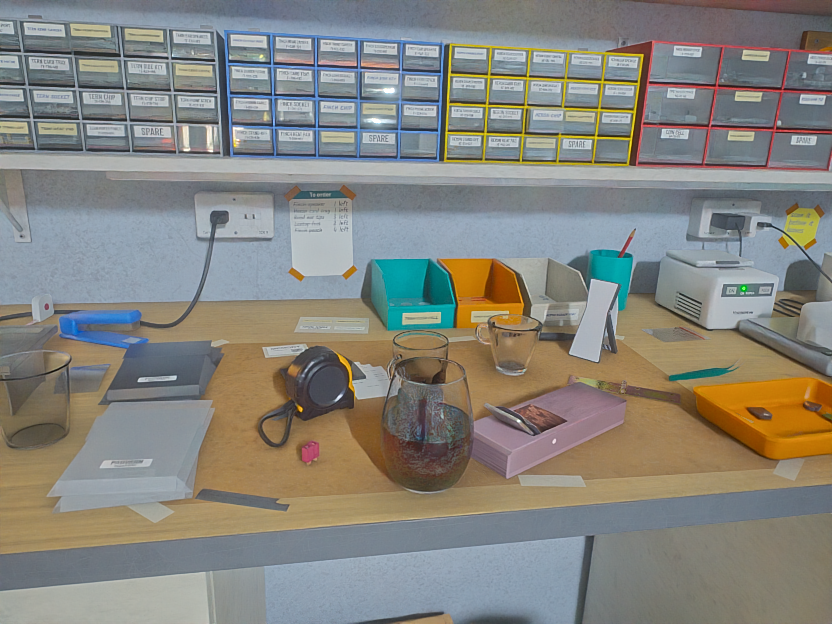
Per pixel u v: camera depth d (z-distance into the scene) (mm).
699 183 971
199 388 683
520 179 917
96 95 804
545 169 891
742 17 1081
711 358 866
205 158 810
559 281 1089
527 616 1400
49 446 581
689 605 1009
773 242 1227
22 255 984
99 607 497
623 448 613
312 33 965
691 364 841
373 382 746
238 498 509
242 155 857
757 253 1228
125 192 984
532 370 801
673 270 1062
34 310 915
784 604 809
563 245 1147
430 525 496
